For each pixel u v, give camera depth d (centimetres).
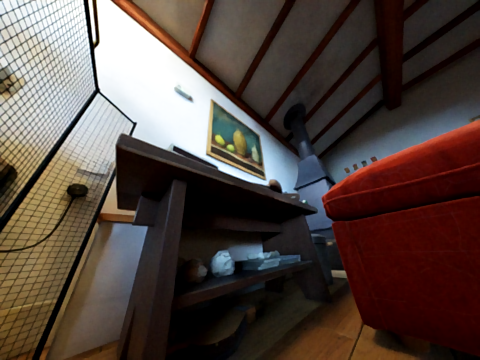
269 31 138.9
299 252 62.9
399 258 27.5
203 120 115.9
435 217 25.4
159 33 112.7
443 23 165.8
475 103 183.5
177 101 103.3
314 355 27.1
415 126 221.5
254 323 40.7
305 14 138.2
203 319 37.5
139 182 30.0
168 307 19.6
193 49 128.3
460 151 24.6
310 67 175.2
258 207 54.5
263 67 160.7
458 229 23.2
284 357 27.2
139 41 98.7
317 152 305.7
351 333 32.7
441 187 25.2
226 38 134.5
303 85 189.2
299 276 60.4
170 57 115.6
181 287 28.0
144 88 87.8
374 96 238.1
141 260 37.3
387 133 246.4
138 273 35.7
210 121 118.3
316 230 135.2
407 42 179.5
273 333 35.2
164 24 117.5
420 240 26.0
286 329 36.4
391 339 29.7
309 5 134.4
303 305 50.4
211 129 115.4
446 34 175.1
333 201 38.1
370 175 34.3
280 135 237.3
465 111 188.1
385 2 135.5
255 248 85.7
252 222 58.9
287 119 220.5
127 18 98.7
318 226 129.6
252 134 165.0
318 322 38.5
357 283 31.2
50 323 30.1
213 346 27.3
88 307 36.5
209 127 114.6
